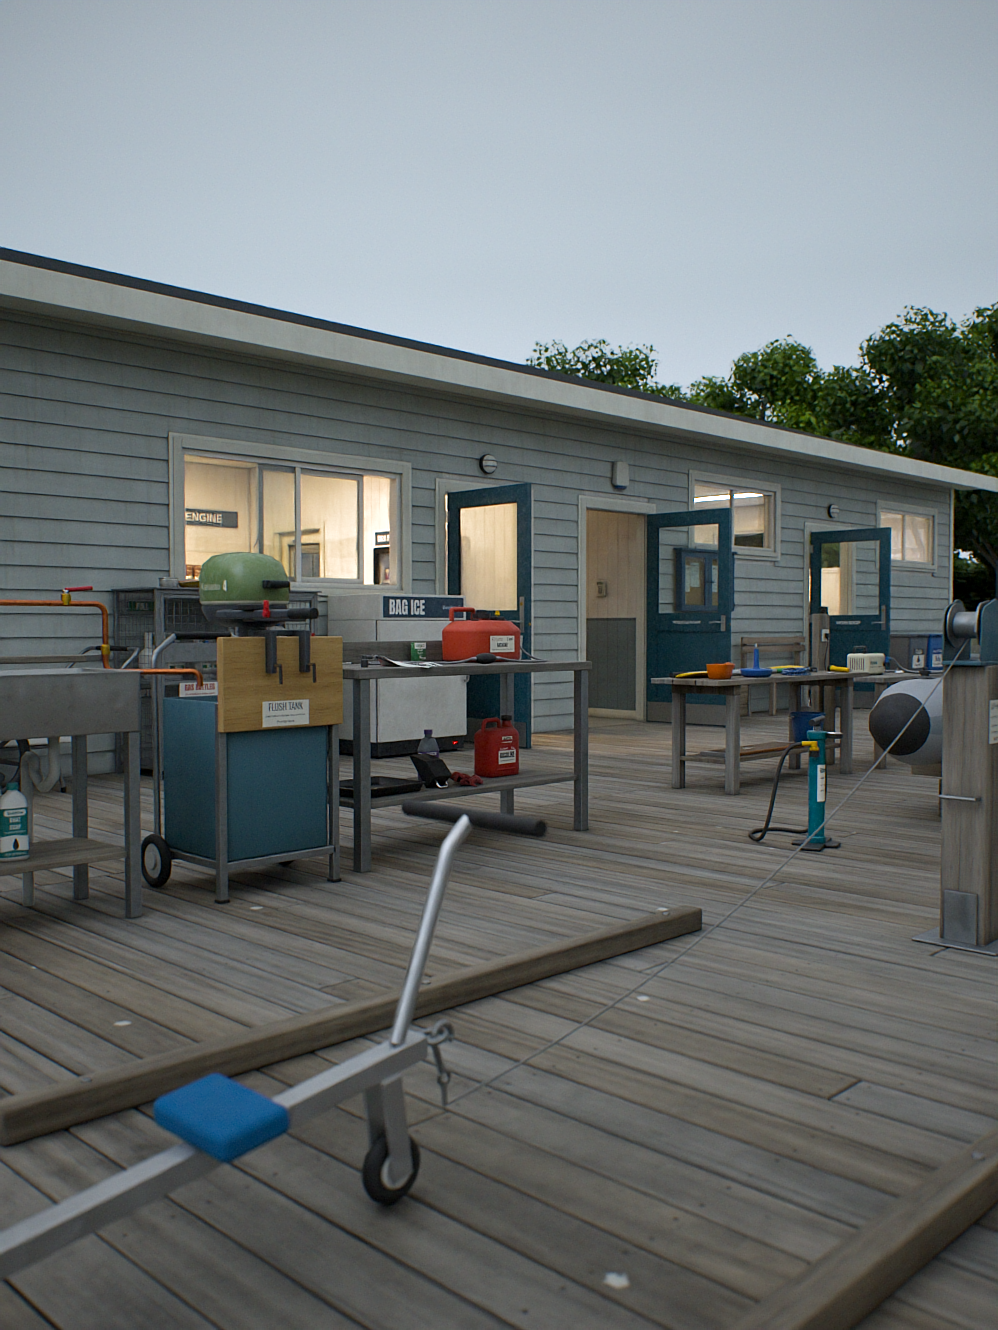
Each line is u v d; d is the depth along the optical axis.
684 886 4.403
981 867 3.543
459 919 3.909
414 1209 1.963
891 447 46.309
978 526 48.252
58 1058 2.649
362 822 4.647
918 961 3.411
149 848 4.393
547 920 3.895
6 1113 2.191
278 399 8.687
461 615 9.095
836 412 48.824
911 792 6.871
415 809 2.181
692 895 4.256
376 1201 1.961
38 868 3.712
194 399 8.201
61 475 7.535
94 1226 1.586
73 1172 2.097
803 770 7.912
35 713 3.663
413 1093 2.458
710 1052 2.686
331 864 4.479
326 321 14.216
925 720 5.414
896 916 3.943
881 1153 2.171
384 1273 1.770
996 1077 2.533
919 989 3.149
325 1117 2.335
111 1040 2.773
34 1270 1.810
